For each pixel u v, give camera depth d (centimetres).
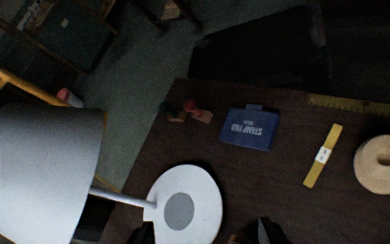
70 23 281.3
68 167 22.1
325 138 39.4
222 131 49.7
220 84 57.6
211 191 45.4
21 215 20.4
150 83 234.9
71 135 23.8
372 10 137.5
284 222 37.5
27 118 23.2
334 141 37.8
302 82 123.4
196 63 155.1
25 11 285.8
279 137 44.2
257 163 44.5
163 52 245.2
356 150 32.3
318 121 41.2
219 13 222.2
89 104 288.9
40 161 21.3
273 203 39.8
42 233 21.1
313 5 121.6
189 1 261.2
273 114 44.9
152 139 62.7
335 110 40.2
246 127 47.0
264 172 43.0
